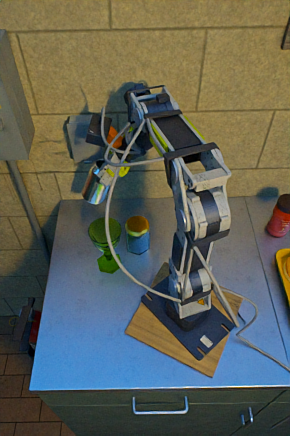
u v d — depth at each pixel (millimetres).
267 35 768
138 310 904
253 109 911
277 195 1166
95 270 992
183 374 816
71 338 872
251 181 1114
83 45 780
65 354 848
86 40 771
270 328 881
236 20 743
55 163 1046
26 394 1631
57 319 903
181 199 602
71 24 745
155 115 658
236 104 899
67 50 788
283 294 938
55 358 843
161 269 978
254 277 971
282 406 990
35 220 1191
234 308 904
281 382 802
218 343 849
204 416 1089
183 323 829
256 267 991
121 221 1100
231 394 876
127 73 831
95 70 825
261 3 718
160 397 891
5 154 866
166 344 849
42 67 818
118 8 723
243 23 748
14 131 814
